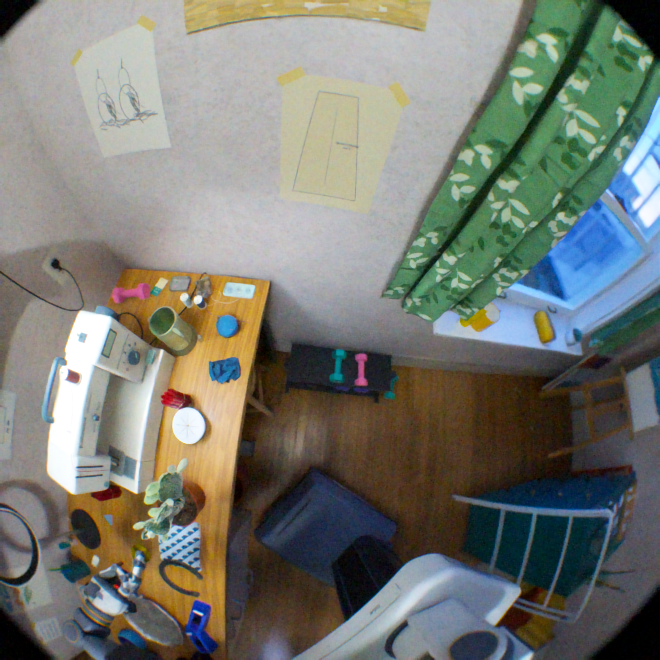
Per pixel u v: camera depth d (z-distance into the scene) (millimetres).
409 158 379
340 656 133
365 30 176
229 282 753
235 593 590
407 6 123
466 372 1503
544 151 198
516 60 117
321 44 205
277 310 1018
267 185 476
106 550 349
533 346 809
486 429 1343
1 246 219
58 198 377
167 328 642
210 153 397
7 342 276
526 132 220
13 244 260
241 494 1018
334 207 520
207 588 375
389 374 1163
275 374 1407
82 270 562
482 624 93
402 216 514
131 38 125
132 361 465
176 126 328
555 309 860
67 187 396
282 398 1354
